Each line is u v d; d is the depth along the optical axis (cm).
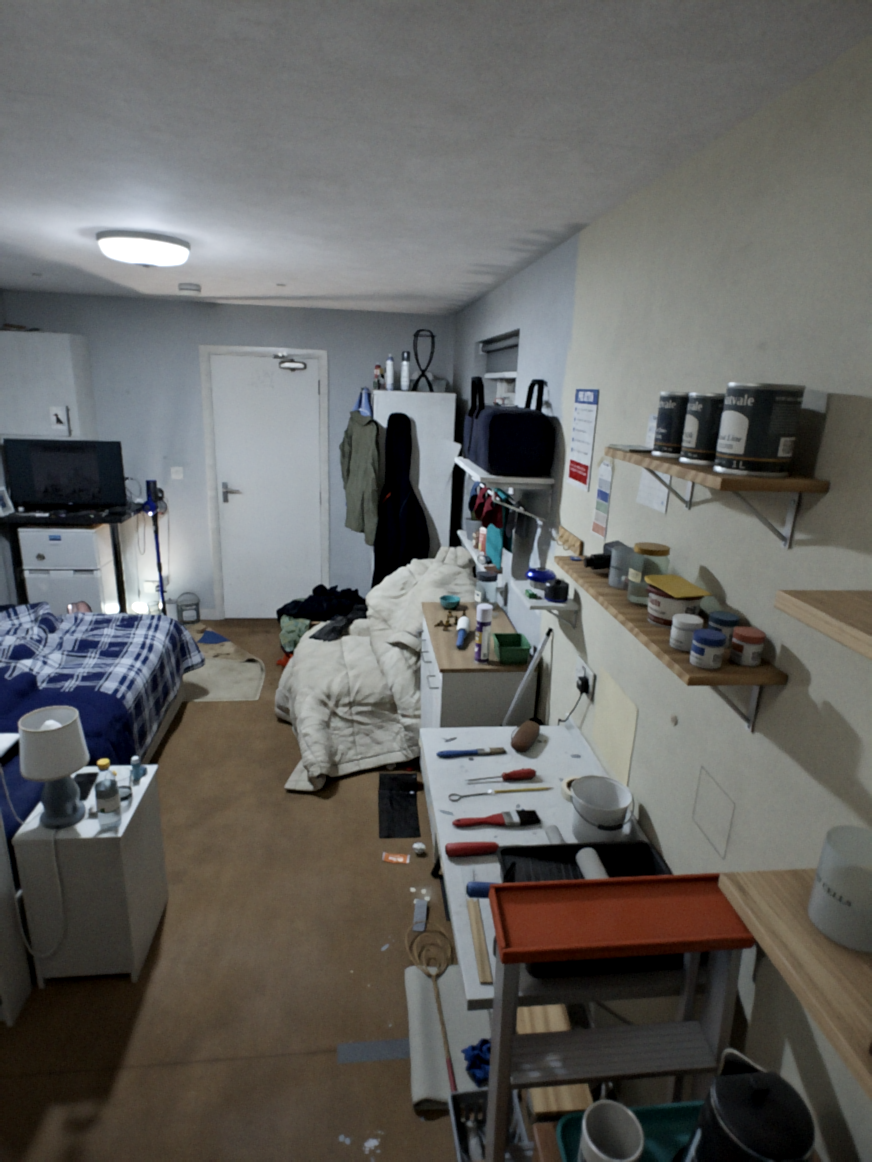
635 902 114.4
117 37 99.5
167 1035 194.1
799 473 104.2
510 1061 111.2
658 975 125.6
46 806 194.6
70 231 241.8
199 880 254.0
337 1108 176.5
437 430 412.4
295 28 94.8
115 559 446.9
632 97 112.4
